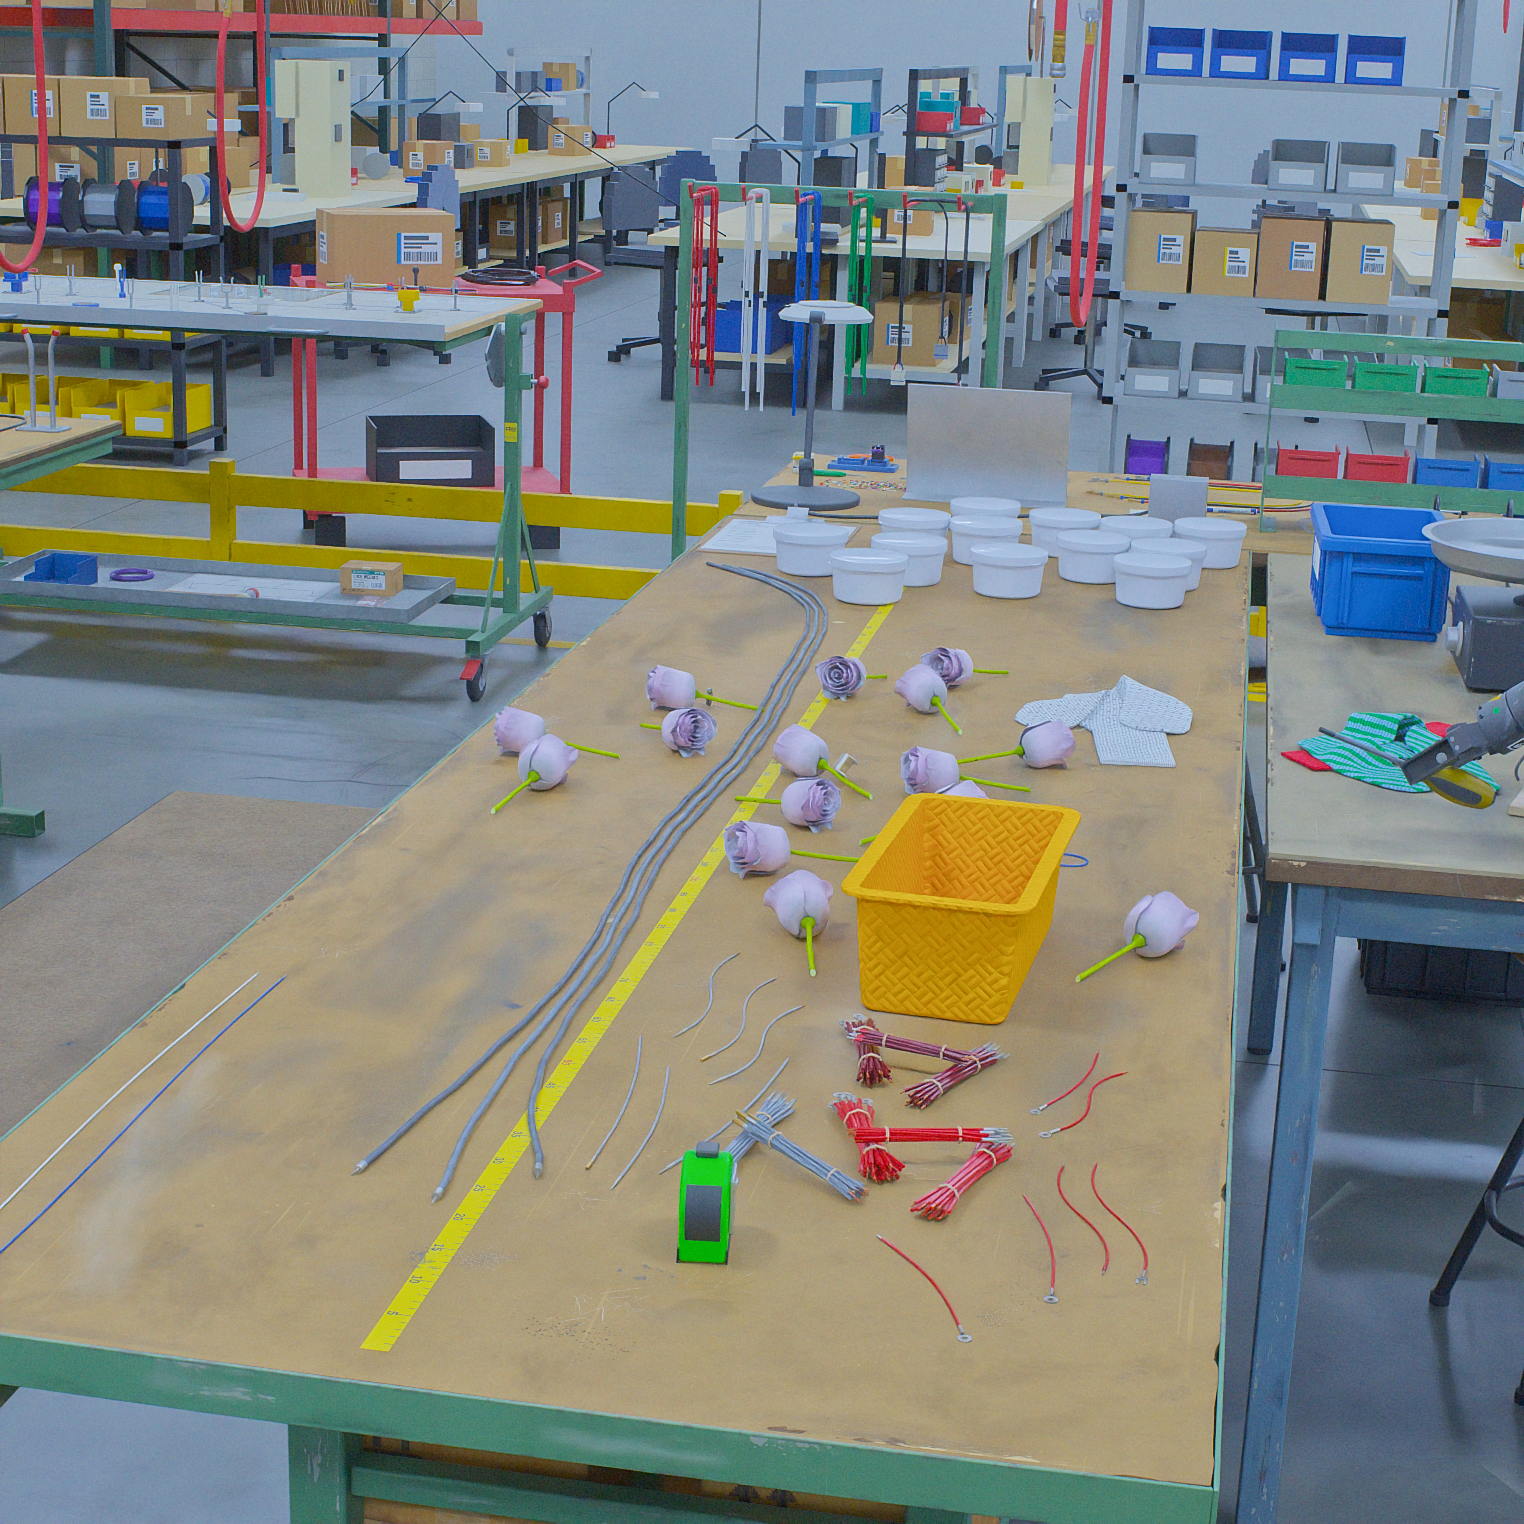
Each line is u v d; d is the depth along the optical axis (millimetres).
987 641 3688
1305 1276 3739
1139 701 3306
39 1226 1810
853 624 3765
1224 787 3001
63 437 5255
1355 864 2748
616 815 2811
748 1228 1850
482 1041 2173
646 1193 1900
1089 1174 1958
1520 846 2815
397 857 2644
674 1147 1980
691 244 7041
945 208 6892
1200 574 4090
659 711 3246
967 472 4819
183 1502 3063
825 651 3593
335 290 7327
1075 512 4327
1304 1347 3531
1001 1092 2106
